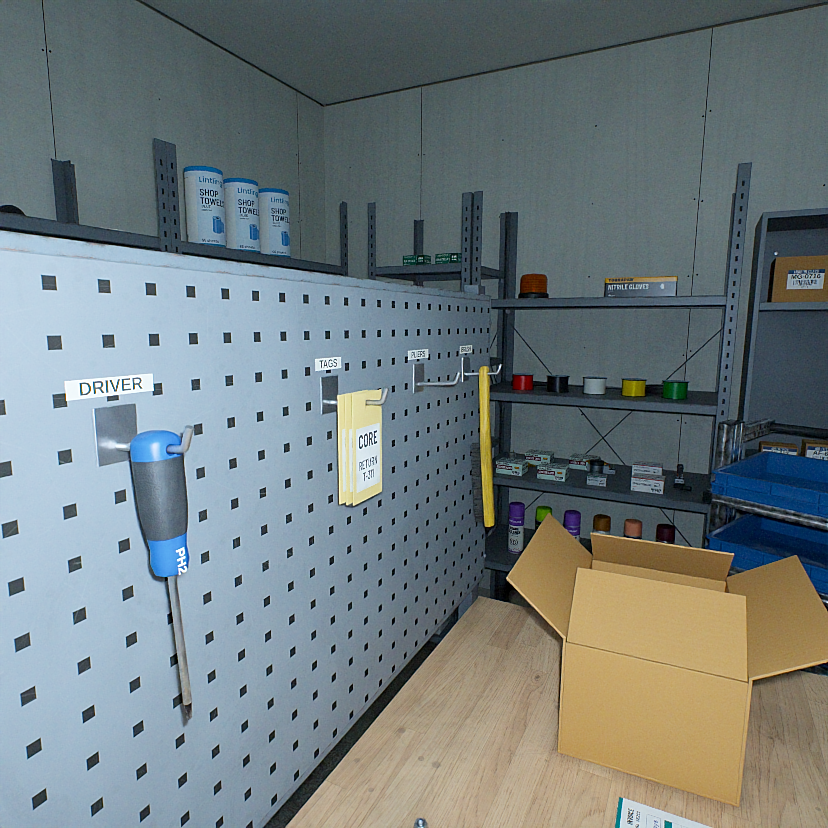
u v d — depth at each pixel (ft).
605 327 8.106
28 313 1.164
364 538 2.440
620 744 2.466
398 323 2.566
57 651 1.272
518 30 7.203
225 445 1.679
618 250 7.891
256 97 8.294
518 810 2.283
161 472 1.261
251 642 1.846
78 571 1.302
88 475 1.306
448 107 8.711
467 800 2.330
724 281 7.365
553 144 8.091
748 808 2.297
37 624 1.228
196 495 1.595
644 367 7.943
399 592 2.779
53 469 1.233
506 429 8.910
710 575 3.098
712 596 2.439
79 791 1.345
